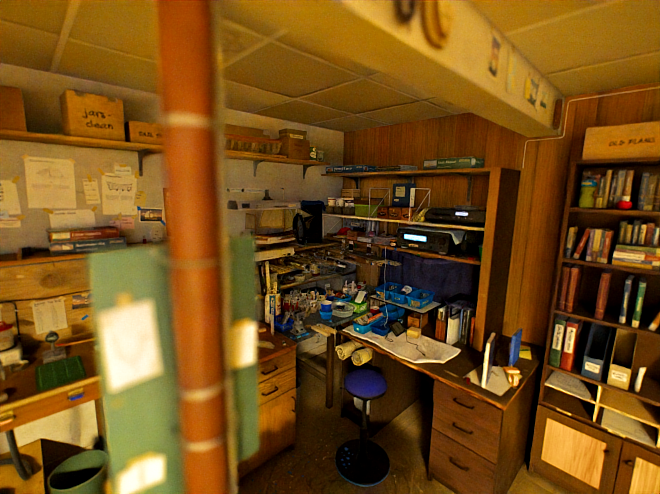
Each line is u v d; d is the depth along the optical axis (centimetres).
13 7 111.7
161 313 62.3
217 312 60.9
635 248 162.6
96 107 172.3
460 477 183.0
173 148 53.2
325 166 325.2
